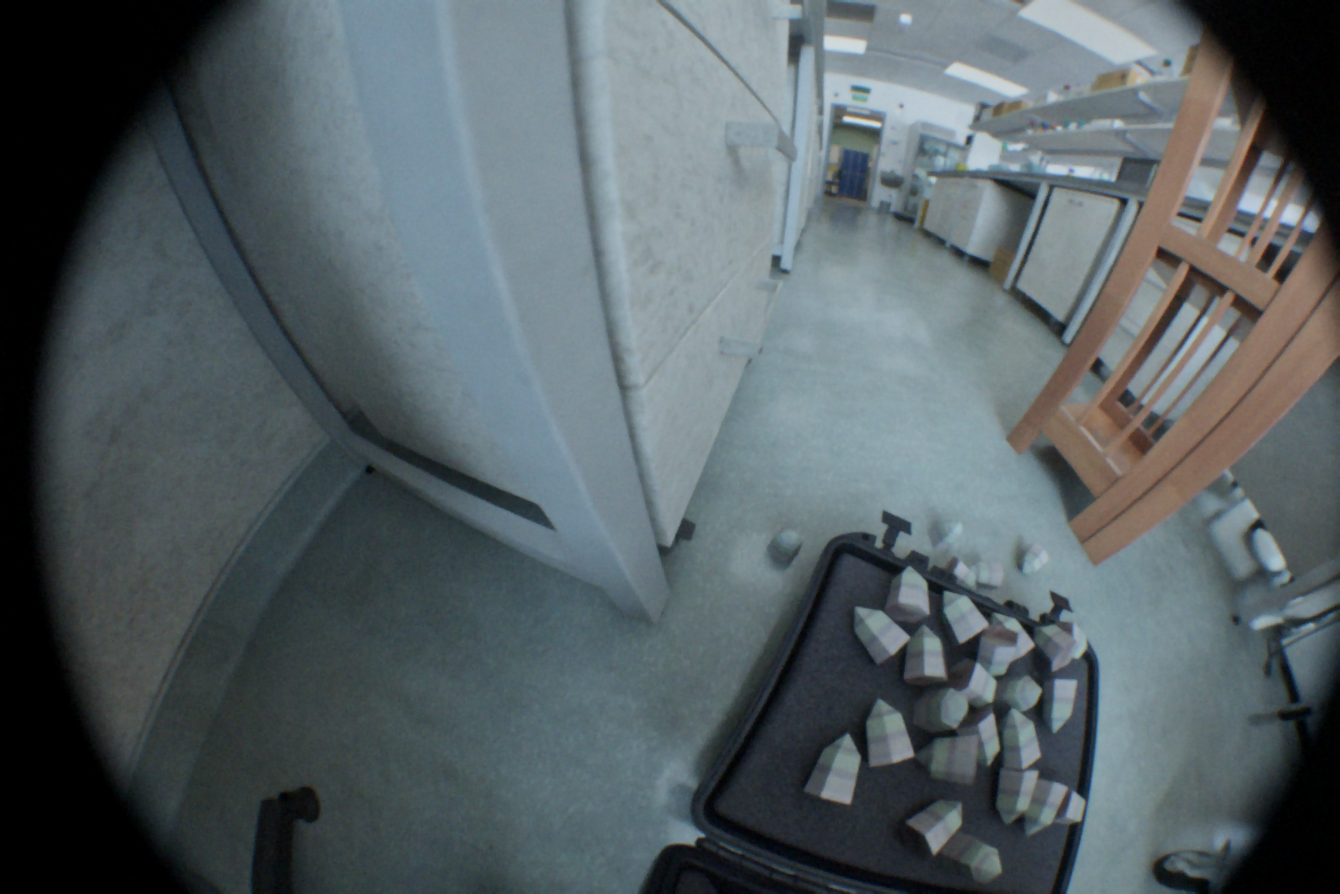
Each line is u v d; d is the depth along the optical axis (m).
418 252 0.055
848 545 0.307
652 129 0.086
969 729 0.157
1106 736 0.146
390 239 0.113
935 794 0.143
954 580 0.276
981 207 1.678
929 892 0.087
